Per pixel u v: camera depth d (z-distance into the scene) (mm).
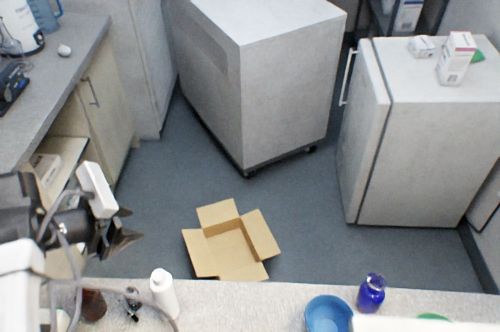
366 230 2256
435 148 1824
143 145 2790
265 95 2119
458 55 1628
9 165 1351
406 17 2662
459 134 1764
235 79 2026
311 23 1982
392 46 1970
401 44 1981
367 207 2132
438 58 1881
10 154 1389
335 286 1024
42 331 872
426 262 2112
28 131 1474
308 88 2251
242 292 1014
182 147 2771
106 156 2198
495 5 2011
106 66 2187
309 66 2148
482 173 1922
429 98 1668
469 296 1007
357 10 3496
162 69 2793
